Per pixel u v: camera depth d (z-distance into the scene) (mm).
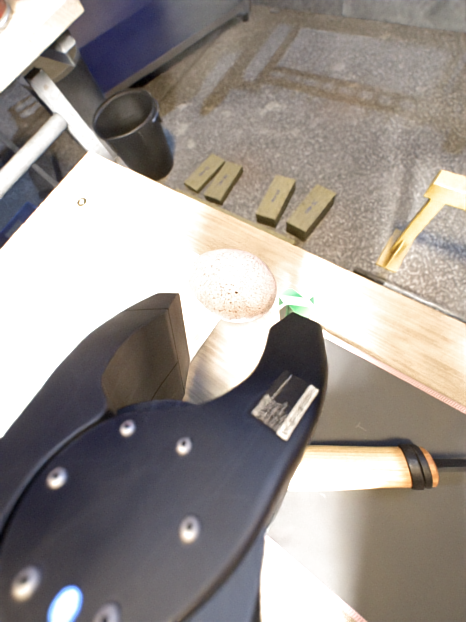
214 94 1405
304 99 1272
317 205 987
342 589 156
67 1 302
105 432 63
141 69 1443
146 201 286
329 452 160
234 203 1153
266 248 241
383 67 1243
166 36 1499
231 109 1344
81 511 50
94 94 1144
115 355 86
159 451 60
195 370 217
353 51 1314
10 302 275
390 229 982
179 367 141
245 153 1233
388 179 1050
